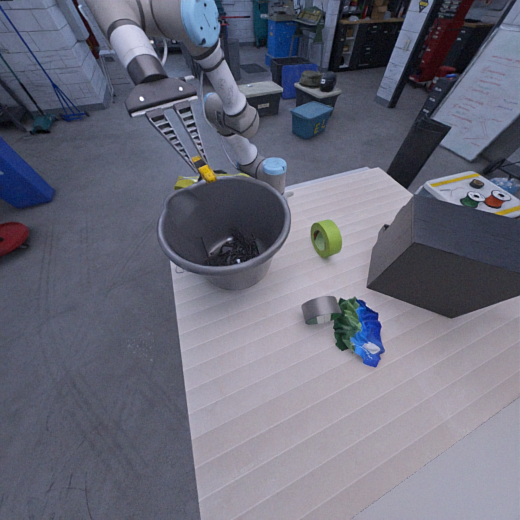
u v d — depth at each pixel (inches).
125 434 42.96
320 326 22.61
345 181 38.64
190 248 23.65
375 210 33.93
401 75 135.74
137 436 42.80
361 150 114.15
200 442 16.91
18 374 49.12
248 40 273.63
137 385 48.08
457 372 20.12
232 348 21.19
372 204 34.82
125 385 48.05
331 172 101.05
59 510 36.81
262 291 25.04
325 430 17.45
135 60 12.77
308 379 19.64
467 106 104.98
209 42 13.13
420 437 17.25
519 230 17.93
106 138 119.13
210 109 21.15
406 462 16.35
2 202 85.37
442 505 12.46
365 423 17.75
